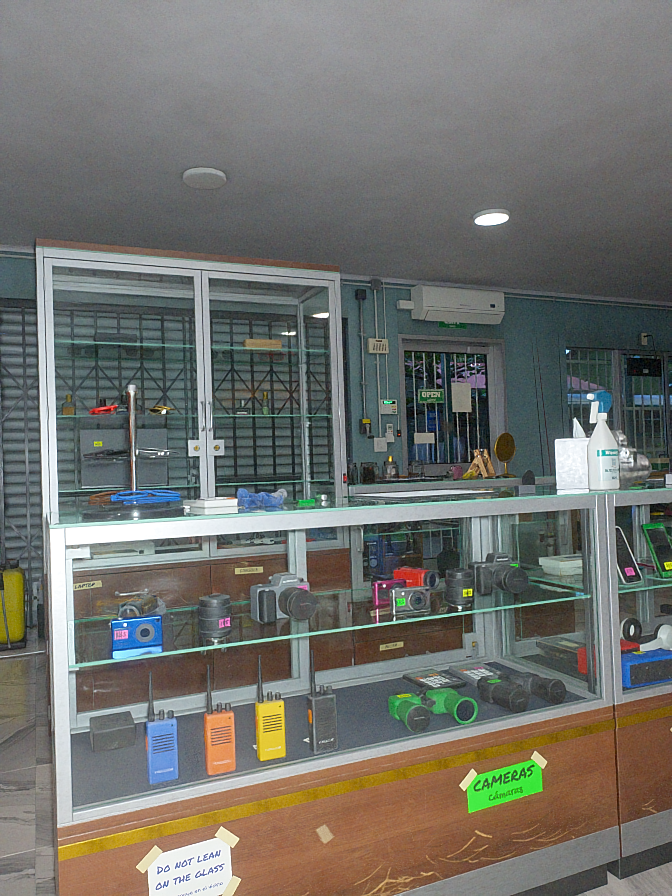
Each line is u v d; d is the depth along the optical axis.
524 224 4.582
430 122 3.171
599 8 2.409
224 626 1.354
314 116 3.080
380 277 5.720
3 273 4.636
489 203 4.189
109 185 3.738
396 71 2.751
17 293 4.666
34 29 2.416
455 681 1.819
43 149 3.301
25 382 4.725
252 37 2.503
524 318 6.331
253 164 3.542
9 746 2.664
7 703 3.175
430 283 5.929
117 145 3.287
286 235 4.636
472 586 1.598
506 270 5.670
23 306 4.725
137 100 2.898
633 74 2.832
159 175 3.634
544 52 2.657
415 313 5.795
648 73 2.828
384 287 5.771
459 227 4.597
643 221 4.605
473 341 6.098
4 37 2.454
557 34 2.548
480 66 2.736
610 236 4.893
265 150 3.392
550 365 6.431
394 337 5.792
